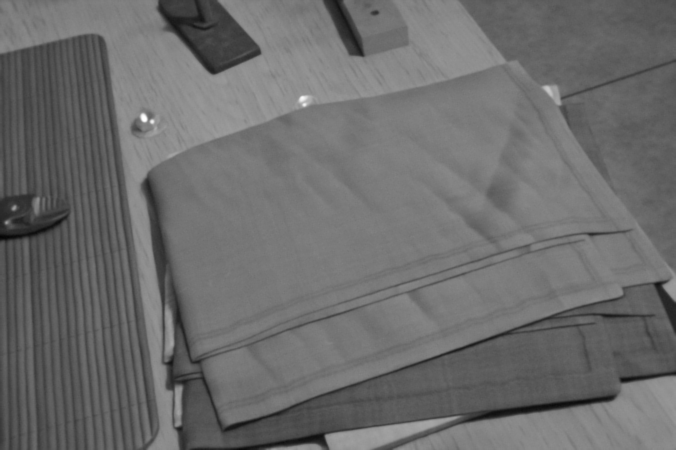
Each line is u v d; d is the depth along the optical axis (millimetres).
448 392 470
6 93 669
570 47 2092
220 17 694
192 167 584
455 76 633
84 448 478
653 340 480
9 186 608
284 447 471
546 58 2078
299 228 537
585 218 525
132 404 492
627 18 2133
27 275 557
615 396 468
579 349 476
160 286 546
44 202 585
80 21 722
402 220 532
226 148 589
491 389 469
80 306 538
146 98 655
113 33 707
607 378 468
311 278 512
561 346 478
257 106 637
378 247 521
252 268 523
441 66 641
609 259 509
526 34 2138
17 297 547
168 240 549
